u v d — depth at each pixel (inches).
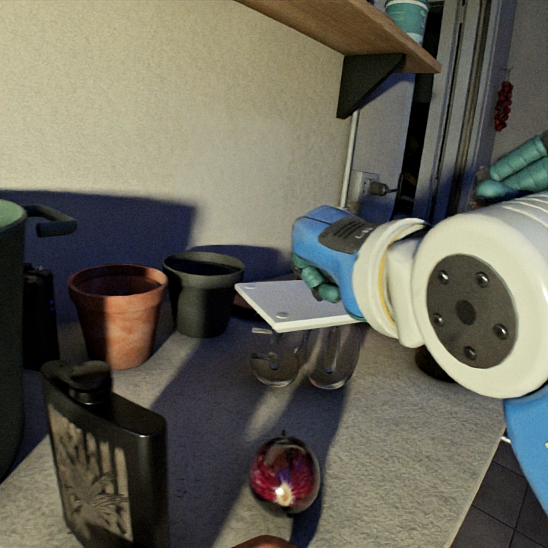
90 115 19.47
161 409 15.19
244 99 27.08
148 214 23.96
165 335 21.32
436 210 80.50
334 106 35.06
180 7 21.32
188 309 20.73
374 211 46.29
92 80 18.97
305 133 33.06
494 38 68.00
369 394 18.15
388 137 44.27
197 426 14.55
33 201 18.48
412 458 14.04
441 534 10.72
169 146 23.71
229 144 27.26
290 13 25.07
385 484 12.66
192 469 12.40
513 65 77.32
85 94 18.92
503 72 76.89
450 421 16.52
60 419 7.80
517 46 75.97
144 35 20.28
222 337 22.05
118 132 20.95
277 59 28.27
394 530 10.82
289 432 14.92
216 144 26.41
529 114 76.82
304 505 9.90
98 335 16.44
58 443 8.21
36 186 18.40
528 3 72.63
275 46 27.74
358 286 7.83
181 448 13.27
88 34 18.05
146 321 17.21
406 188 223.60
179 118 23.65
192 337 21.56
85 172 20.18
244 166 28.92
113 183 21.62
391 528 10.88
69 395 7.49
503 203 5.31
